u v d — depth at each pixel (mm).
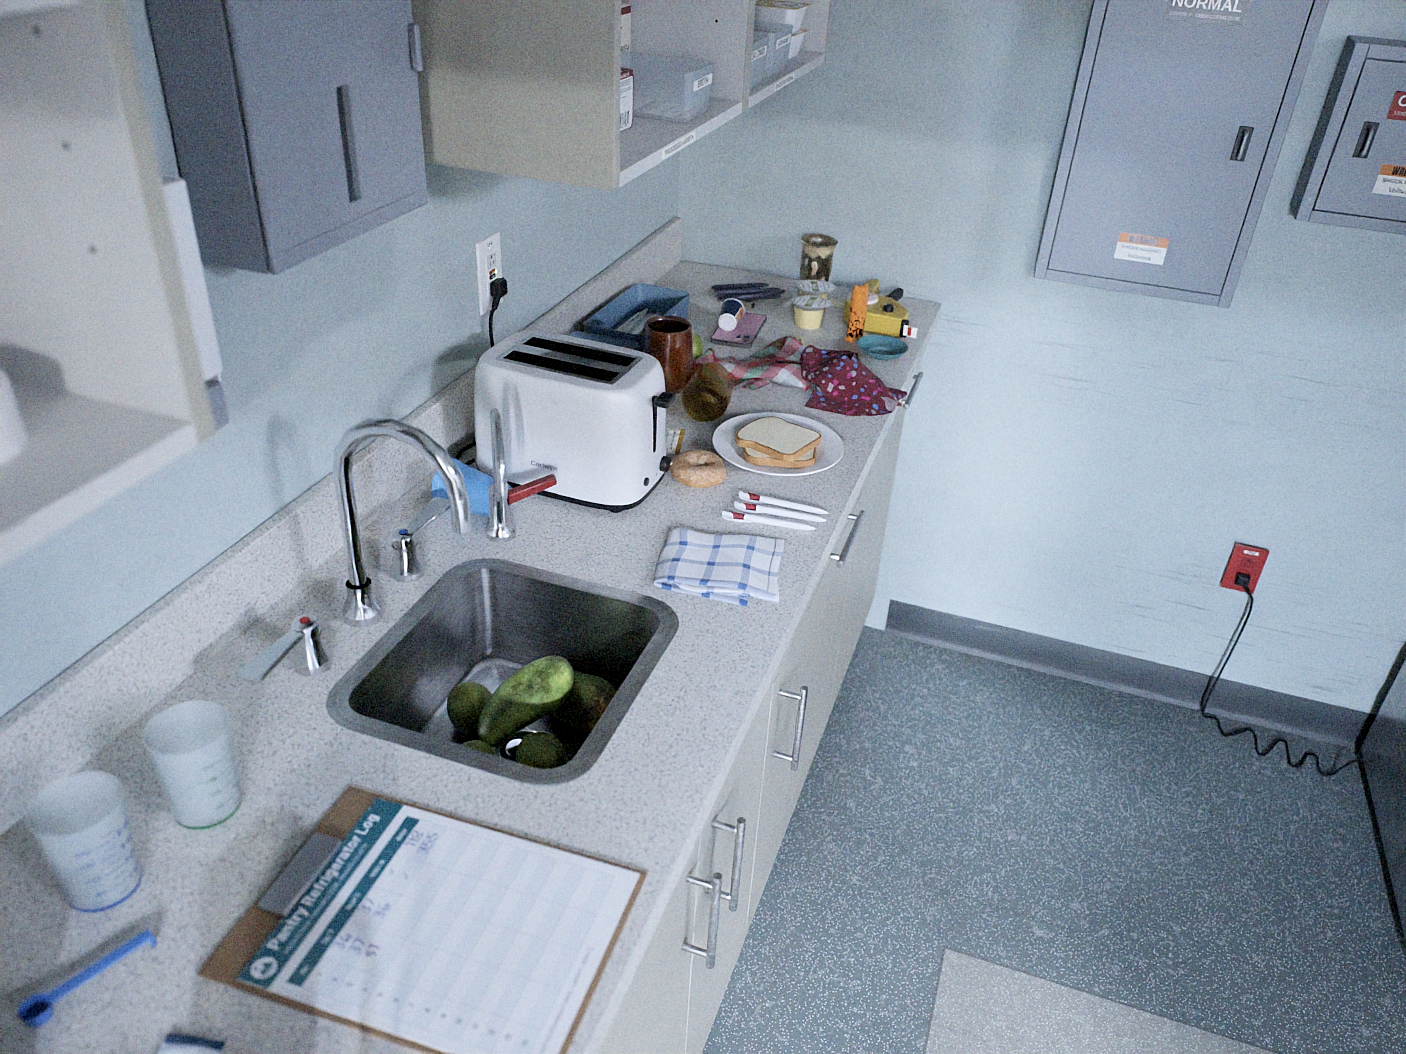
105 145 649
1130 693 2695
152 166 661
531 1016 894
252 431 1270
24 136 666
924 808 2340
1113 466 2433
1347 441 2240
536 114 1312
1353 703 2523
